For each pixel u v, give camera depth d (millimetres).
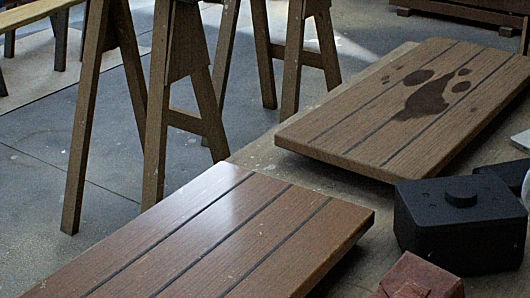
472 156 1113
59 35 4052
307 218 882
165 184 2898
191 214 897
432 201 858
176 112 2691
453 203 849
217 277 781
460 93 1219
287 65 2940
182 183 2902
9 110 3598
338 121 1128
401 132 1089
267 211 899
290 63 2932
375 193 1022
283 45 3324
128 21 2576
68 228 2578
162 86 2305
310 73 3949
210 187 955
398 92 1228
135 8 5207
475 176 909
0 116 3548
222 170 996
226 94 3713
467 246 824
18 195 2840
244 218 886
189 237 851
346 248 843
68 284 773
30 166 3060
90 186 2895
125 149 3184
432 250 821
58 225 2639
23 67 4163
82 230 2607
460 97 1204
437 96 1208
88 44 2500
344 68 4007
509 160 1098
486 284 828
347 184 1047
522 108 1273
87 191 2860
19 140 3294
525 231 829
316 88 3756
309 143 1063
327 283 842
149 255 820
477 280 835
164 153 2338
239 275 784
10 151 3194
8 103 3681
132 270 795
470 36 4481
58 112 3569
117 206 2753
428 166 991
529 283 824
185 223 878
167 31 2290
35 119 3502
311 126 1115
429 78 1283
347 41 4420
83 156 2537
